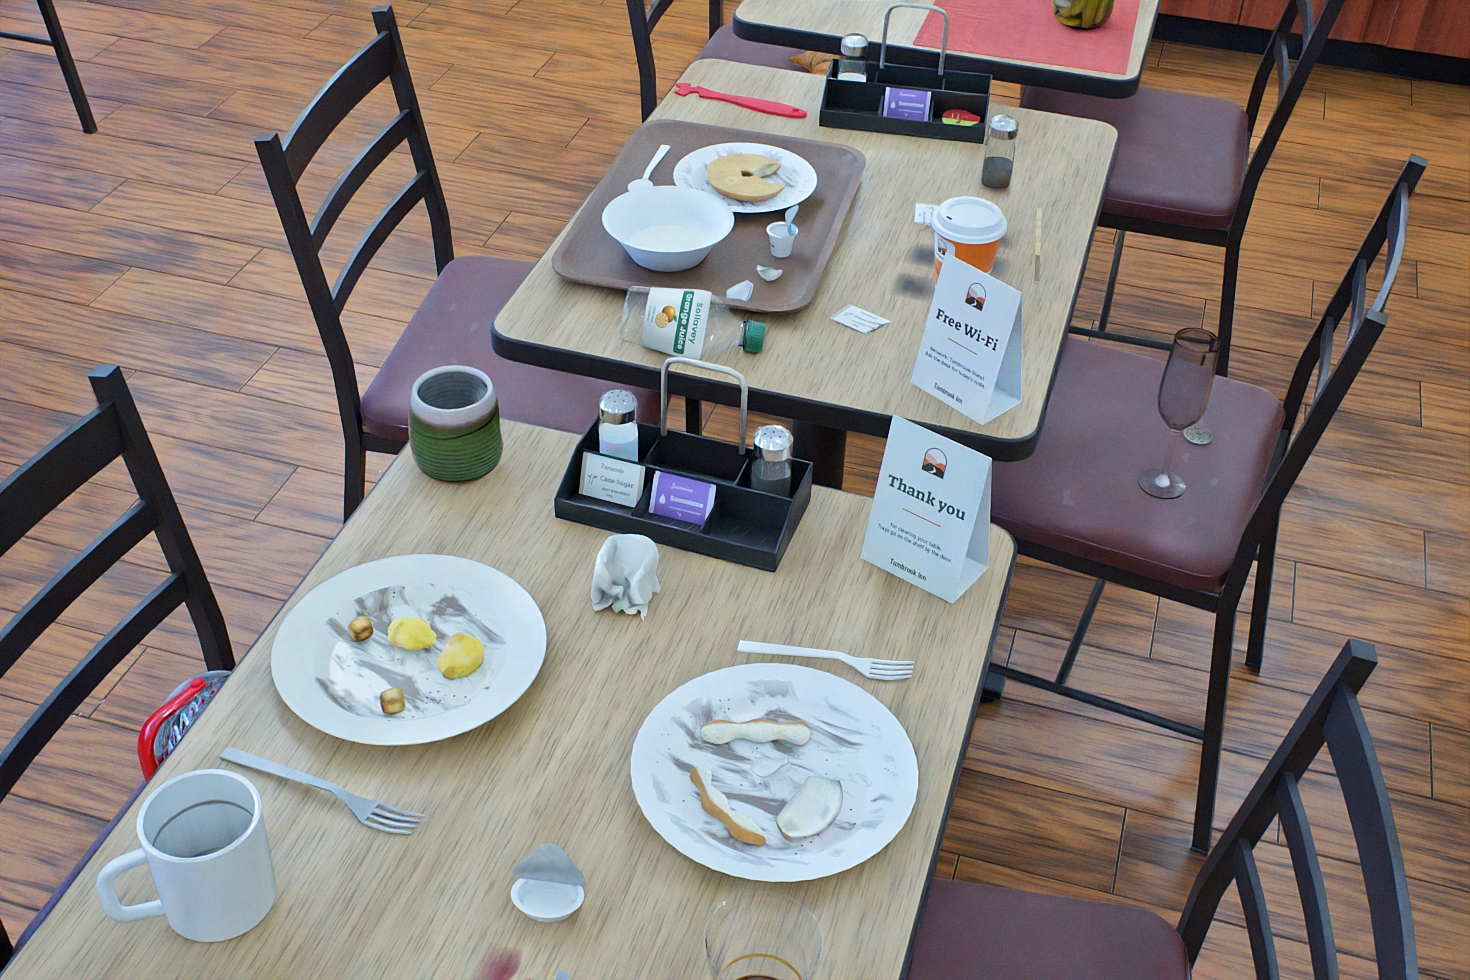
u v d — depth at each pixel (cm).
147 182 354.3
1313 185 370.7
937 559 150.2
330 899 123.5
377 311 318.6
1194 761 236.3
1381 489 286.4
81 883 123.8
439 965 119.4
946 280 170.9
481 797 131.5
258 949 119.9
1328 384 176.7
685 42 417.9
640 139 214.9
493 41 414.8
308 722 134.1
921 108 223.9
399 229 342.5
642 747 133.8
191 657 245.7
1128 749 237.7
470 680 140.8
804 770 134.7
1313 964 129.6
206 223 341.7
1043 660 251.1
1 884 213.0
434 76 398.1
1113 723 241.7
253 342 309.1
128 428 158.7
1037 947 153.1
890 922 123.6
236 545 265.1
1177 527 200.9
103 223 340.4
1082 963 152.0
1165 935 154.9
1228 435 215.6
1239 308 329.9
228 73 395.6
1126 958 152.6
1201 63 418.7
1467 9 394.3
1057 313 189.2
